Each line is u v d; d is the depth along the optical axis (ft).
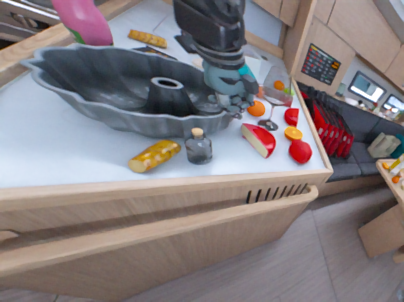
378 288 3.867
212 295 2.295
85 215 0.766
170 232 0.914
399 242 3.563
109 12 1.430
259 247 3.013
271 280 2.792
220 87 0.786
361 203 5.655
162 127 0.927
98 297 1.519
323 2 2.409
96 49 0.916
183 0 0.518
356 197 5.717
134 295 1.941
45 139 0.744
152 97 1.014
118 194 0.751
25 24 1.224
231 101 0.947
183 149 1.069
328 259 3.627
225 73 0.756
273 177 1.282
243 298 2.453
